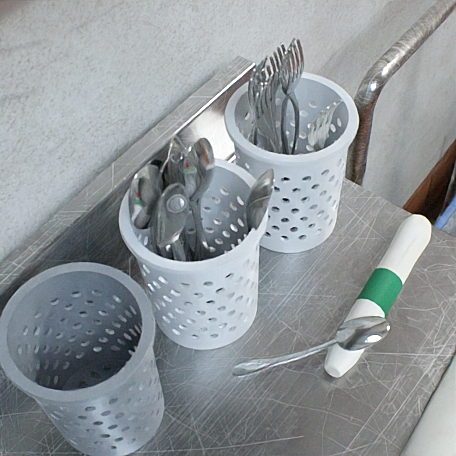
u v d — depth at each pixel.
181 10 0.652
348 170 0.900
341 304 0.670
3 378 0.632
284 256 0.704
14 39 0.507
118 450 0.577
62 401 0.472
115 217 0.658
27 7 0.501
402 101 1.318
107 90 0.626
